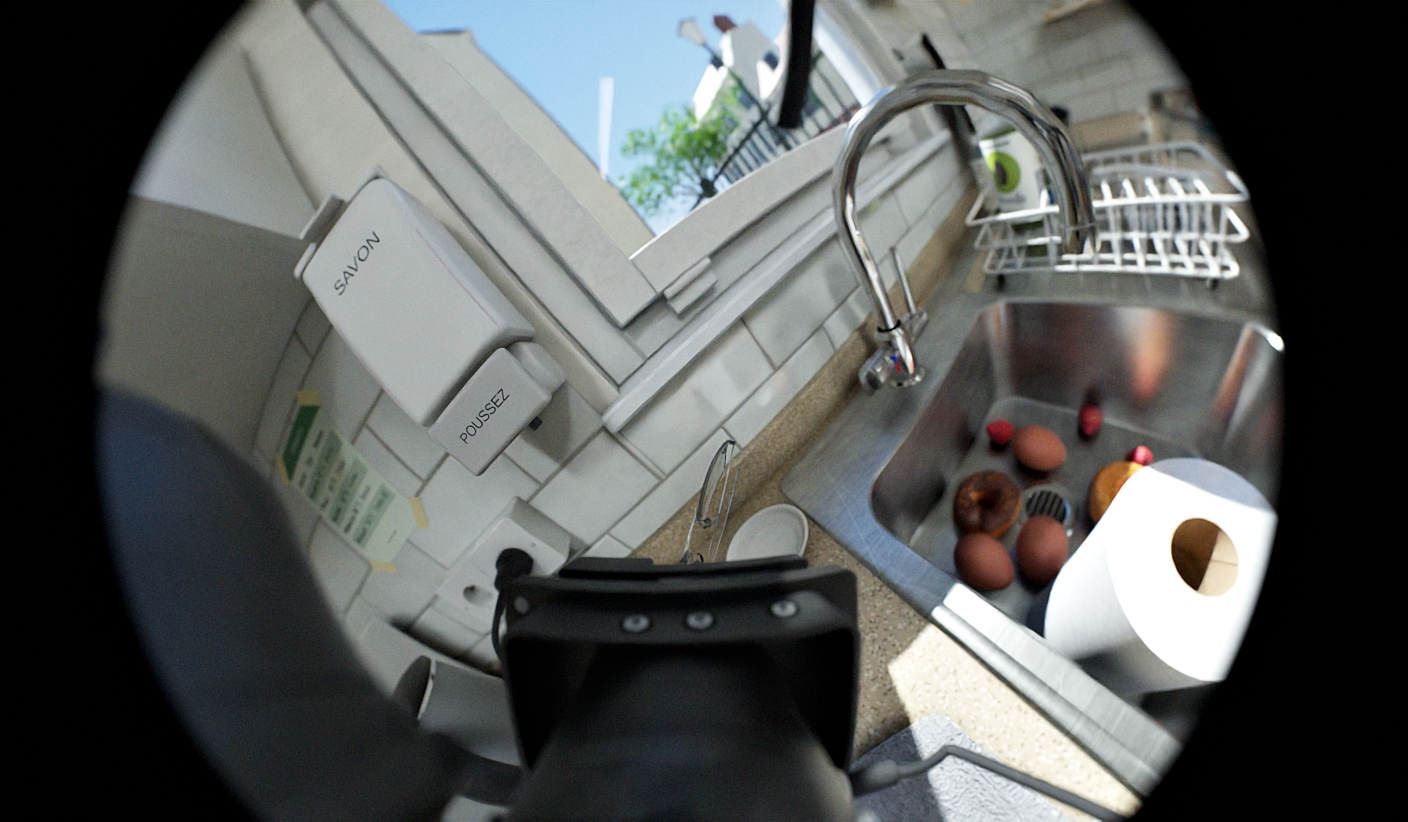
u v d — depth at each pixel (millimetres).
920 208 347
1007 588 164
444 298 128
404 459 212
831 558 214
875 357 267
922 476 271
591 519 294
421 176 158
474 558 218
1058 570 118
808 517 262
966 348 258
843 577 62
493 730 96
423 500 227
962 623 106
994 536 202
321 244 84
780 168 281
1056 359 195
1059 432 201
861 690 119
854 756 86
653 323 311
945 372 252
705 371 294
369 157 126
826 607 50
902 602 147
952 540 250
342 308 102
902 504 268
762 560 82
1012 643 74
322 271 89
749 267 330
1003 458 255
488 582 227
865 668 130
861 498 234
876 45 252
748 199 280
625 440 284
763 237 326
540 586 61
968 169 383
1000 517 195
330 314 100
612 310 268
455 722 84
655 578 77
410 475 218
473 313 137
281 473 146
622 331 325
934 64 229
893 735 84
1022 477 220
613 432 278
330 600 188
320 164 100
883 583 167
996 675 69
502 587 192
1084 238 55
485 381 143
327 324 153
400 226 106
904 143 361
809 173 293
